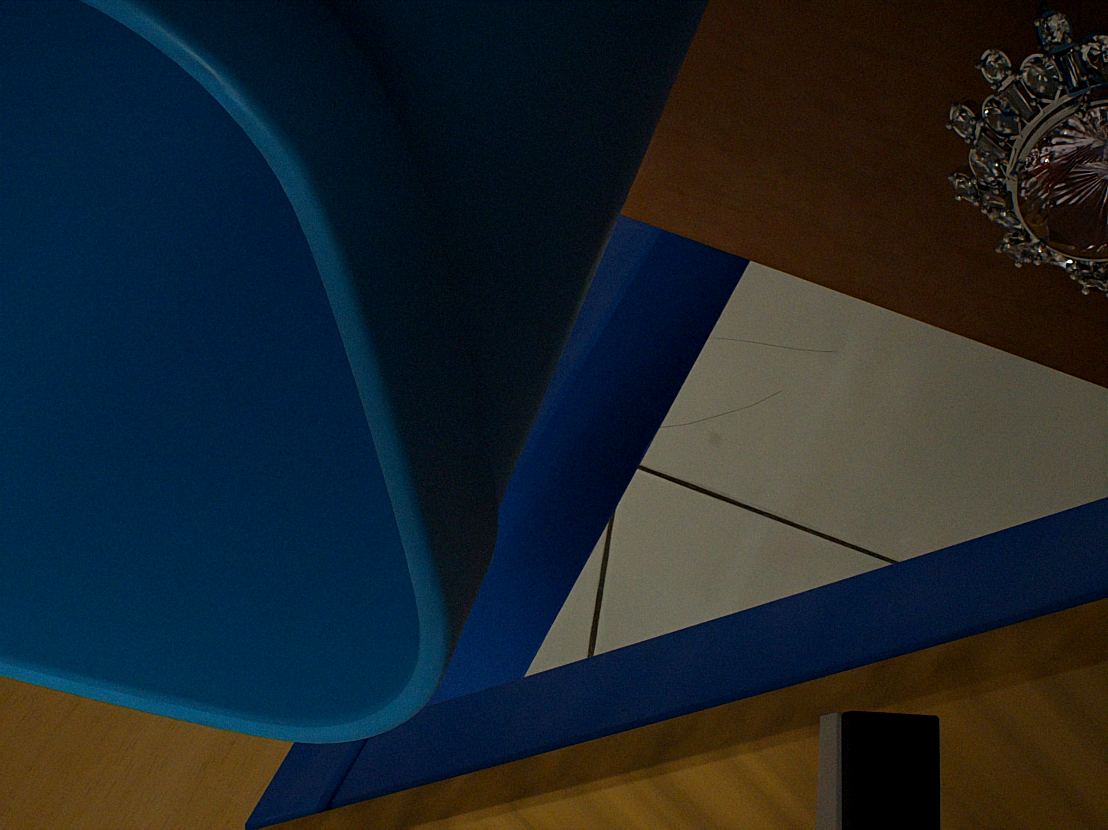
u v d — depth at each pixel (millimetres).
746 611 530
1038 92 203
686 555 1503
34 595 183
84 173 204
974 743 457
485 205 153
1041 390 1296
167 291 201
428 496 148
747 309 1341
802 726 477
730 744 491
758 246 263
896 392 1339
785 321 1336
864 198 253
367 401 142
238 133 211
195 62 128
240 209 206
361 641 171
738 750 489
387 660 167
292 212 205
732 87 250
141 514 186
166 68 211
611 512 691
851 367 1340
